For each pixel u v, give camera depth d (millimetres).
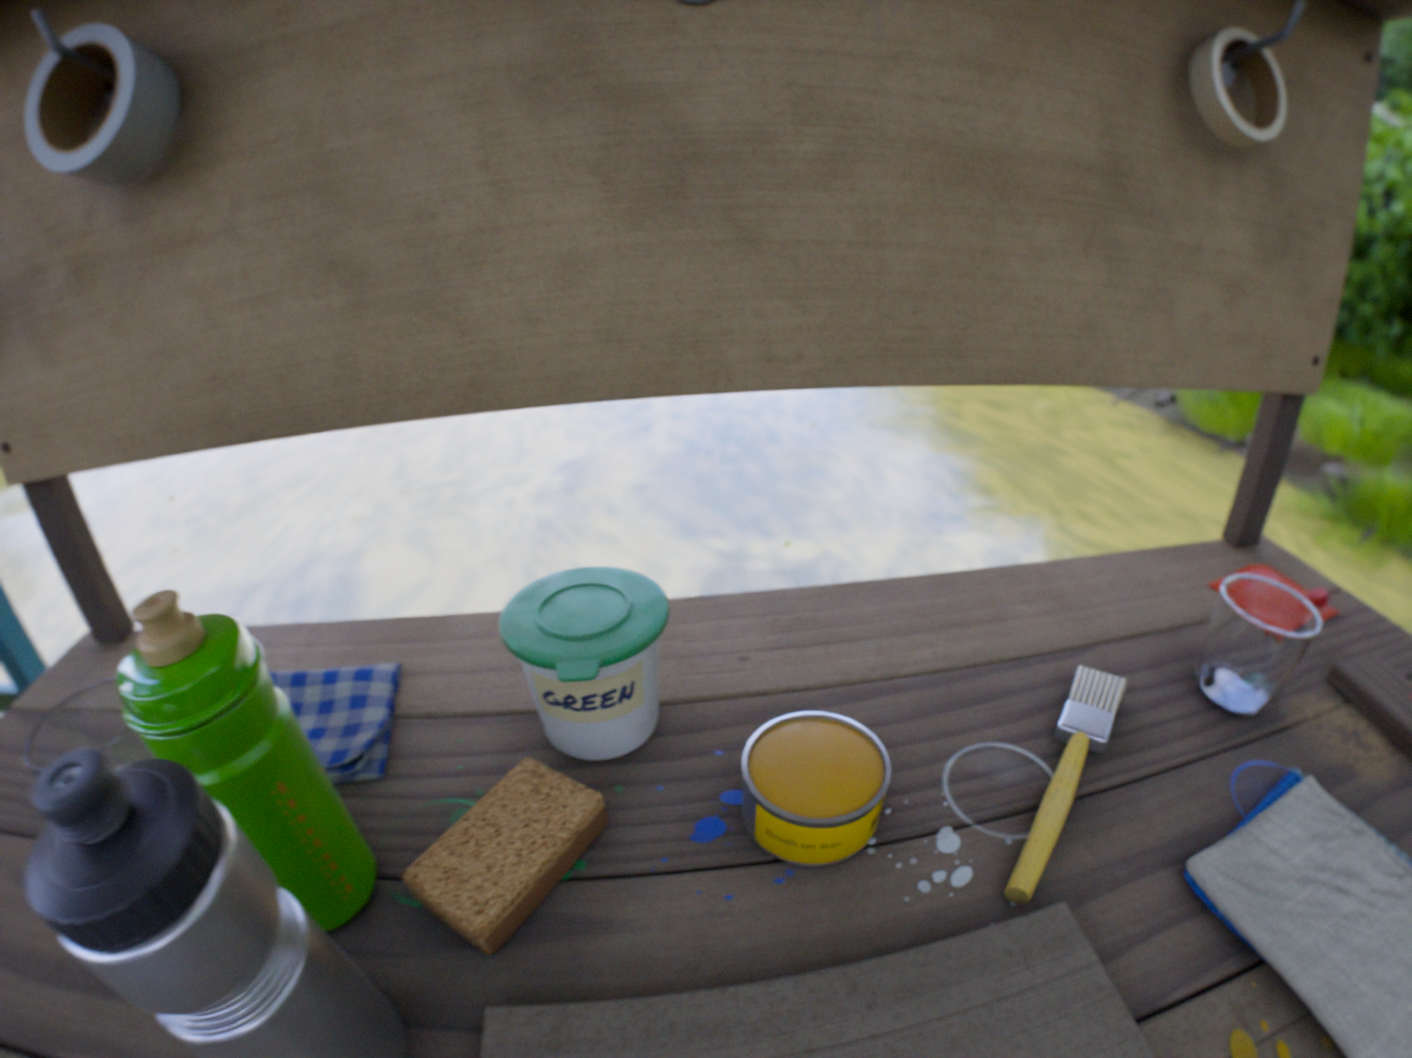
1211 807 309
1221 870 254
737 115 362
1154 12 321
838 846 311
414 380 427
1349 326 4699
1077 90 355
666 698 460
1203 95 329
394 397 431
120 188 325
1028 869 284
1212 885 249
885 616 536
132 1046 199
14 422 390
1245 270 424
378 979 260
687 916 300
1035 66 347
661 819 361
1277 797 291
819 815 306
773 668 484
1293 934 210
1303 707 366
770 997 239
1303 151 369
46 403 389
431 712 450
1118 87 352
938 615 532
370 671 468
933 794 361
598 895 313
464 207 375
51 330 362
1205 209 398
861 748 345
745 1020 230
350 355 412
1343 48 319
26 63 264
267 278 377
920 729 413
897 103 361
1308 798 279
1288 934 211
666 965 274
